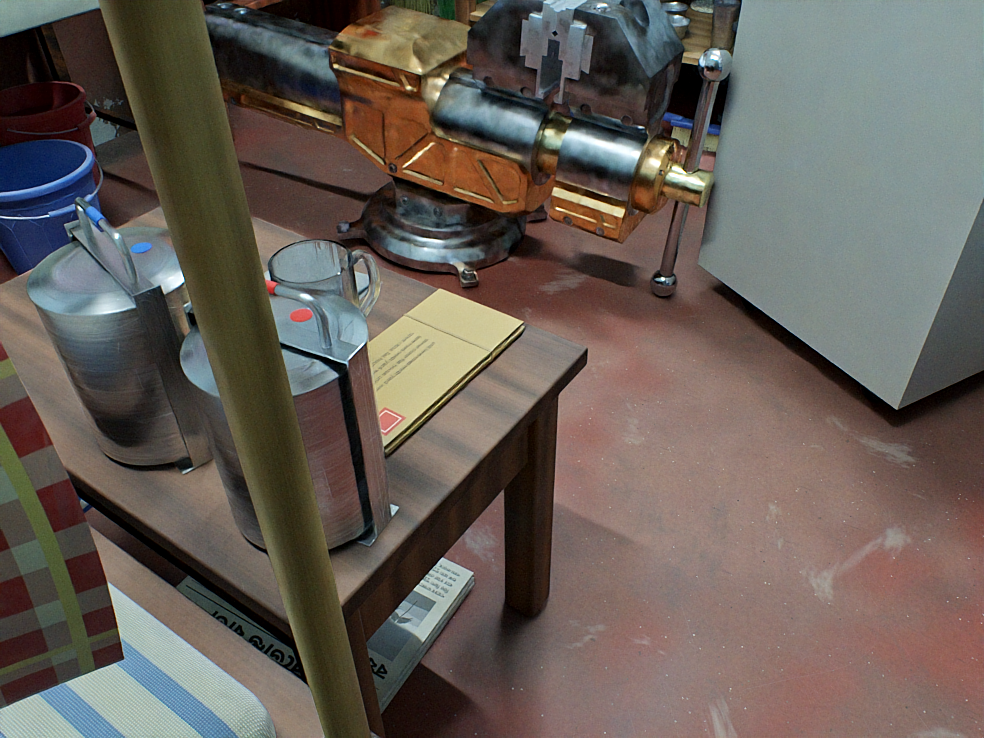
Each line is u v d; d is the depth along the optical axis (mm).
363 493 612
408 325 833
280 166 2106
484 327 829
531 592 1023
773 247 1399
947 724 943
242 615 1036
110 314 592
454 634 1042
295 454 314
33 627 216
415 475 689
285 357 541
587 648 1024
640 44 1310
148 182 2045
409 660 984
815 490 1223
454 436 725
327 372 533
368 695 729
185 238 245
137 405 648
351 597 599
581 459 1279
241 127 2303
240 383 282
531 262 1730
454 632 1045
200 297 260
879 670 996
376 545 632
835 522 1175
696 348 1493
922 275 1150
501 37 1394
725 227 1494
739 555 1132
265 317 274
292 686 521
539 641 1033
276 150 2181
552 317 1574
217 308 262
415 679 995
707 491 1224
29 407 186
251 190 2004
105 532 1179
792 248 1360
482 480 794
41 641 222
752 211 1418
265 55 1703
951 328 1198
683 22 2091
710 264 1567
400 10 1624
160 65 212
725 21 1954
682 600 1077
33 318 874
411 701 973
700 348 1493
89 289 607
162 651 461
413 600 1049
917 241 1140
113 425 663
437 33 1555
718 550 1139
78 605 218
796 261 1361
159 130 223
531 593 1024
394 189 1725
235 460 559
